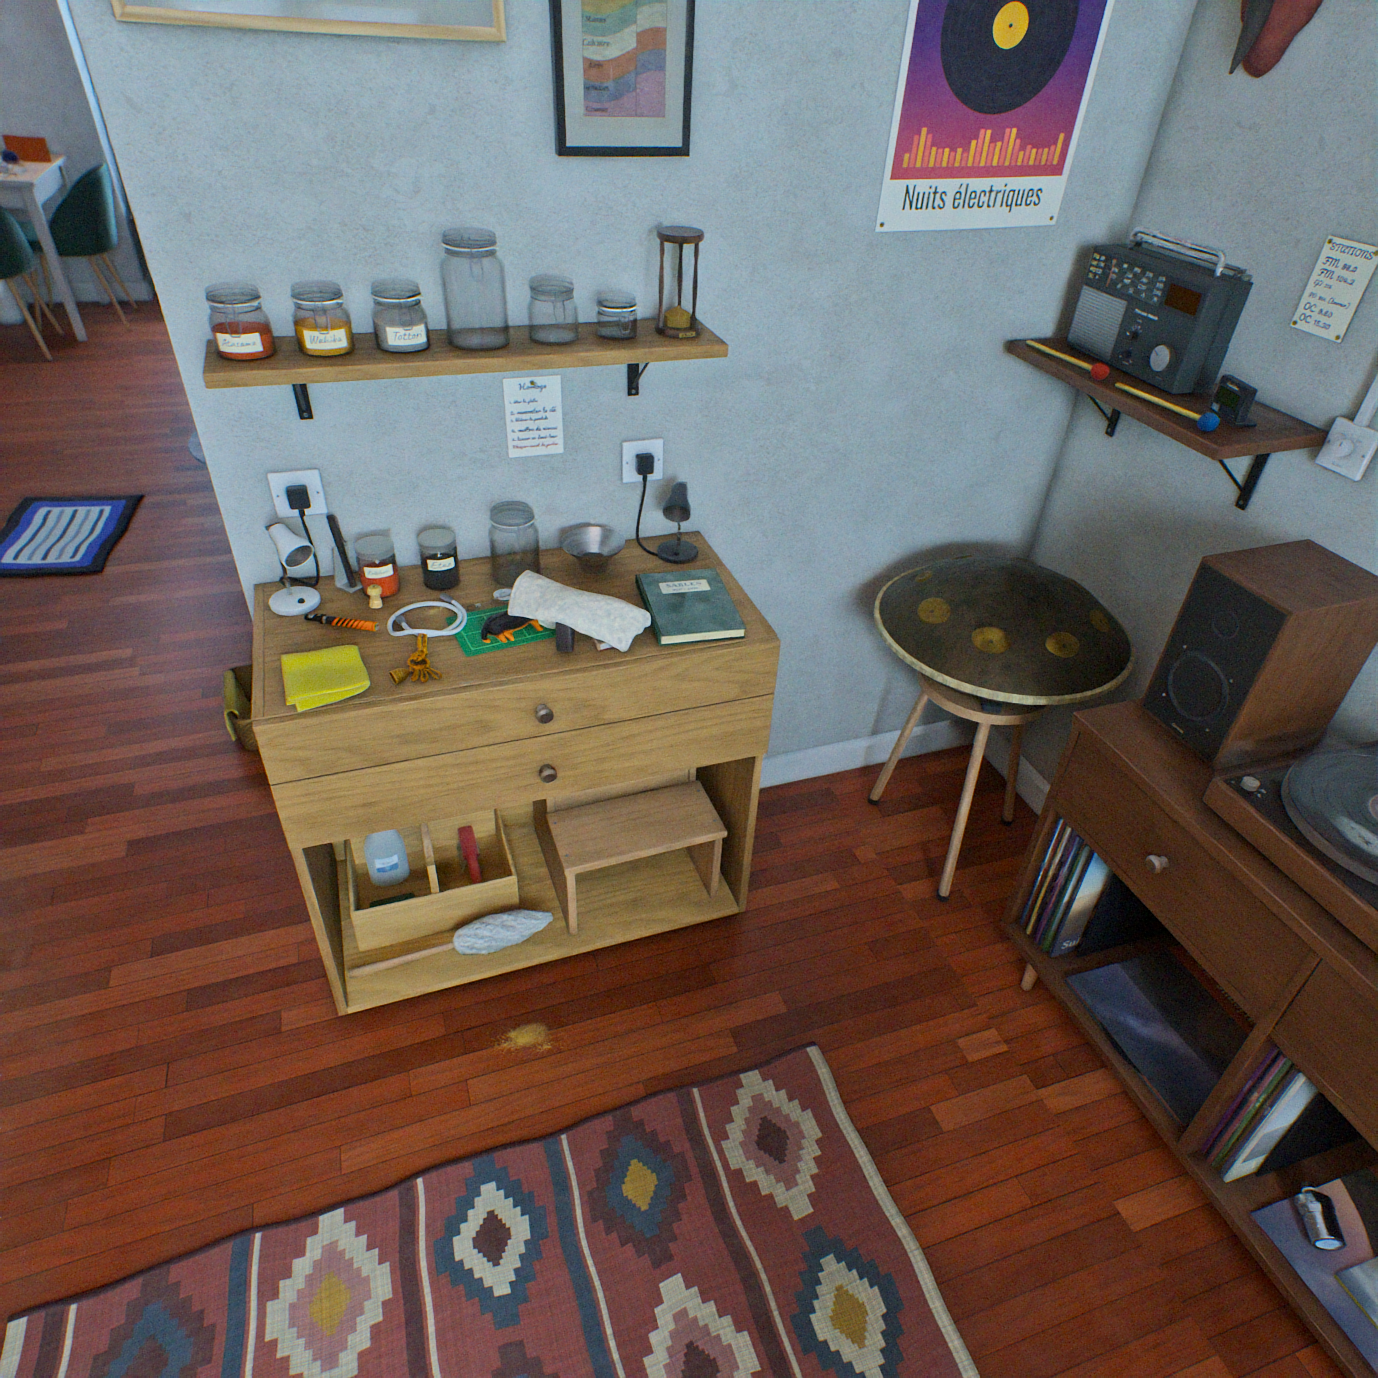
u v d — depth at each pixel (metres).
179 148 1.369
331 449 1.675
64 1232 1.617
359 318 1.569
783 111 1.606
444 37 1.376
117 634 2.998
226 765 2.539
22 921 2.113
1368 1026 1.279
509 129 1.487
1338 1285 1.493
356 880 2.132
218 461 1.625
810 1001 2.029
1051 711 2.423
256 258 1.474
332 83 1.383
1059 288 1.985
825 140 1.655
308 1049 1.892
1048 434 2.200
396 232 1.516
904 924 2.209
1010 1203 1.716
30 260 4.749
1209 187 1.769
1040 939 1.977
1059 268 1.957
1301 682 1.510
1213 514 1.869
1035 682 1.844
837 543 2.176
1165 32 1.753
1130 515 2.068
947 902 2.268
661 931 2.104
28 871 2.225
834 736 2.558
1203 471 1.875
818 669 2.391
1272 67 1.629
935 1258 1.637
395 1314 1.532
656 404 1.829
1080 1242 1.671
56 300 5.649
